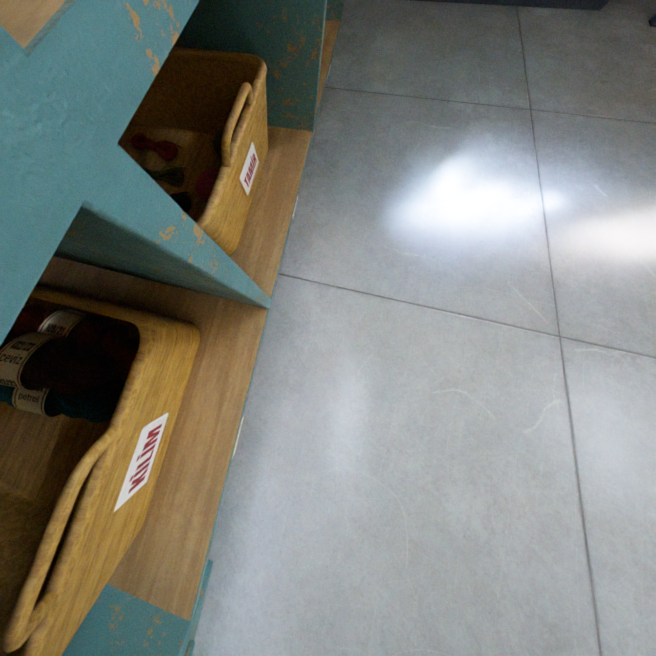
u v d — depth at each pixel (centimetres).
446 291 46.8
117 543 24.0
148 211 6.6
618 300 44.3
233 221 35.6
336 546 35.5
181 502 30.7
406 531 35.6
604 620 31.5
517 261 47.8
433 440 39.0
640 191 51.2
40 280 42.5
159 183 47.0
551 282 46.1
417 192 54.5
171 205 7.5
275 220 43.5
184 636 25.8
